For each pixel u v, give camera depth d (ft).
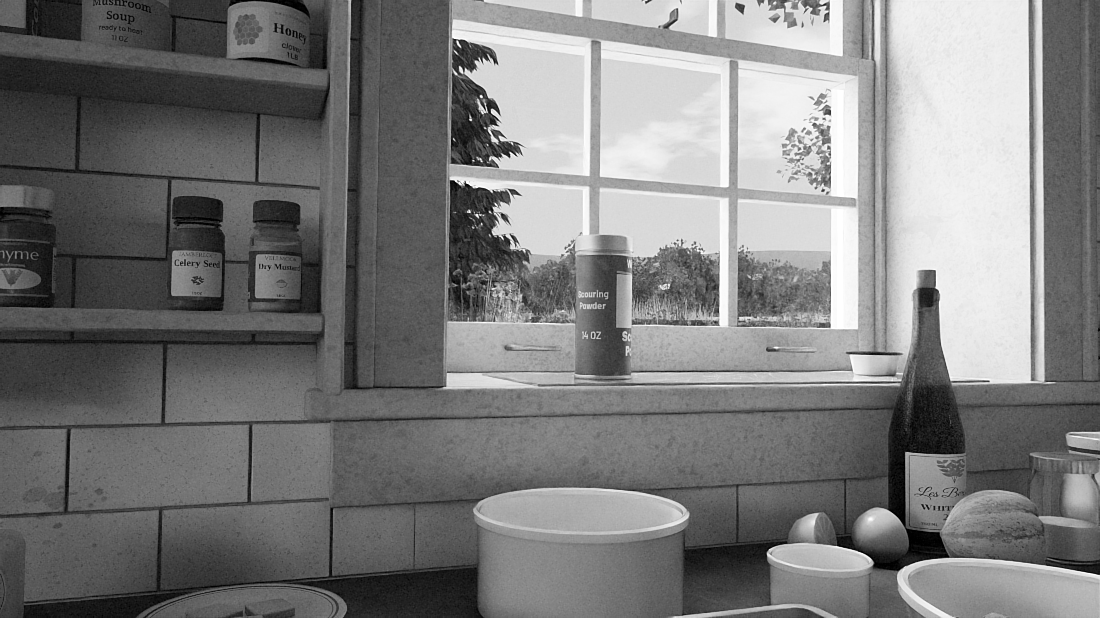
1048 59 3.664
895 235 4.449
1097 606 2.084
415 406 2.642
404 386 2.675
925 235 4.248
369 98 2.628
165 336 2.493
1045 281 3.624
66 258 2.412
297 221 2.420
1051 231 3.643
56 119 2.412
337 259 2.301
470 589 2.531
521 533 2.135
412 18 2.714
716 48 4.243
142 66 2.165
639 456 2.951
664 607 2.189
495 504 2.542
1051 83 3.667
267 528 2.576
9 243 2.130
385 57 2.681
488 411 2.722
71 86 2.322
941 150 4.160
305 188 2.653
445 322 2.778
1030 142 3.686
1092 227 3.682
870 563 2.324
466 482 2.737
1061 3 3.700
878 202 4.517
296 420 2.616
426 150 2.718
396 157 2.685
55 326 2.081
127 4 2.216
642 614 2.137
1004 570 2.223
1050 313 3.628
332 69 2.315
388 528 2.701
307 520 2.616
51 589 2.376
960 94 4.054
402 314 2.678
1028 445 3.570
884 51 4.539
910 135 4.362
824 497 3.274
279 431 2.596
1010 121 3.779
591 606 2.096
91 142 2.441
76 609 2.306
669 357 4.107
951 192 4.094
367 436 2.634
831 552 2.512
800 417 3.183
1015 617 2.178
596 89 4.027
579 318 3.222
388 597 2.444
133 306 2.466
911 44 4.370
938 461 3.004
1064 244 3.667
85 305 2.424
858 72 4.543
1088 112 3.696
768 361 4.299
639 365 4.051
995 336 3.830
